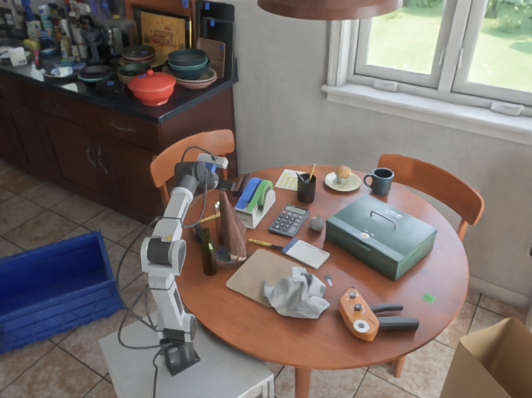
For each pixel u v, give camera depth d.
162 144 2.346
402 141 2.281
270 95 2.590
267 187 1.804
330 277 1.529
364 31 2.236
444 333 2.250
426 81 2.190
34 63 2.772
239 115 2.795
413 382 2.038
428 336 1.337
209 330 1.368
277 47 2.413
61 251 2.474
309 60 2.345
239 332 1.355
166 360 1.282
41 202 3.201
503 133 1.992
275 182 2.013
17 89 2.833
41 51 2.934
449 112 2.048
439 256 1.611
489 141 2.054
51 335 2.274
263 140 2.787
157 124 2.276
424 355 2.150
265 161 2.865
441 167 2.238
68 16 3.147
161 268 1.094
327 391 2.007
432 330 1.354
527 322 2.213
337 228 1.618
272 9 1.128
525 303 2.341
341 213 1.670
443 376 2.061
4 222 3.023
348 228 1.599
